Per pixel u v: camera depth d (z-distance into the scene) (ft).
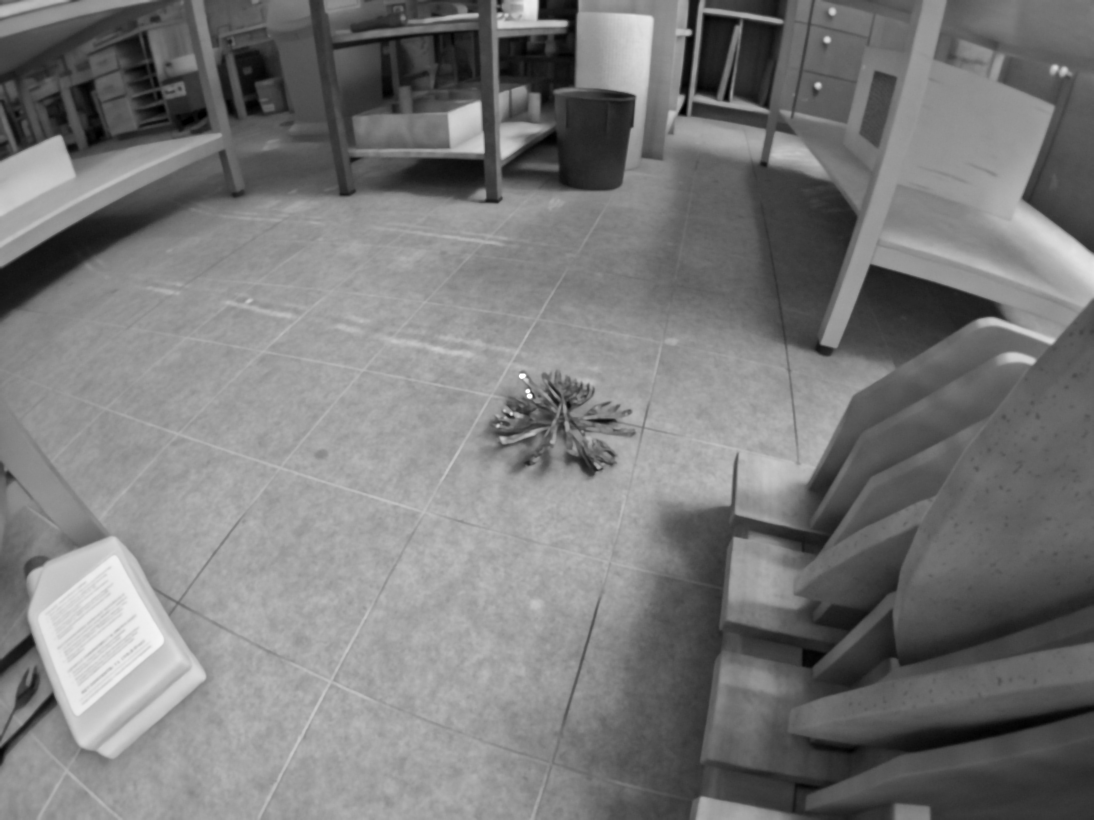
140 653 1.272
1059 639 0.561
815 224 4.250
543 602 1.667
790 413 2.326
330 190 4.861
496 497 1.983
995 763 0.552
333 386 2.478
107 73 9.756
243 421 2.305
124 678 1.212
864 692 0.729
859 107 3.466
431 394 2.421
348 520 1.900
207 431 2.258
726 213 4.274
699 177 5.093
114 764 1.183
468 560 1.782
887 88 2.849
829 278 3.414
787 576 1.397
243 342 2.803
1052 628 0.580
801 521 1.536
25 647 1.363
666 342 2.730
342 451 2.159
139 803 1.115
